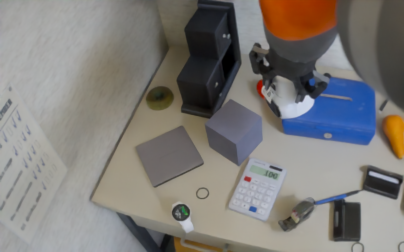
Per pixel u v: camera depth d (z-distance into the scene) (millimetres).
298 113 729
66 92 845
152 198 965
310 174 939
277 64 552
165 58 1266
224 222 899
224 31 1053
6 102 661
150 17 1163
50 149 819
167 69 1233
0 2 589
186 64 1066
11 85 666
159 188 980
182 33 1260
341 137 956
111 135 1077
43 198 816
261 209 888
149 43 1193
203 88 1023
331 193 898
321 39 432
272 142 1012
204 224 904
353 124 911
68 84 847
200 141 1048
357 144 967
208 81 1016
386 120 930
